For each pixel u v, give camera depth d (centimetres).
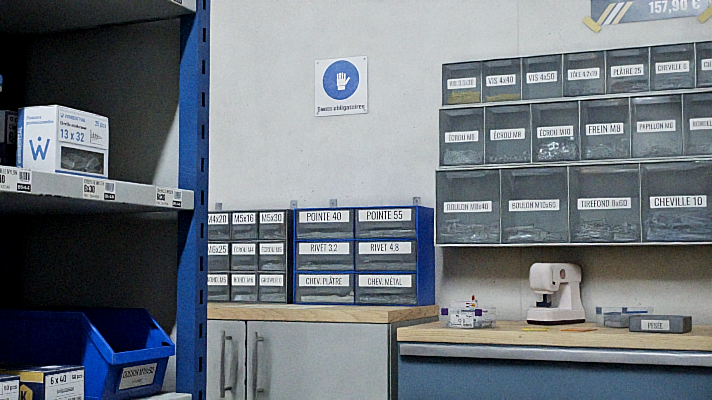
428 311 262.4
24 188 111.4
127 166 154.6
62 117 121.1
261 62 298.8
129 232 153.6
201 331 147.0
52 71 161.9
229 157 301.0
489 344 222.6
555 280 244.7
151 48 154.3
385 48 282.8
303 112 292.0
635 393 208.6
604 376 211.4
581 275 254.0
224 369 246.4
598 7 259.1
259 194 296.0
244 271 278.9
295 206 290.6
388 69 282.0
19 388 114.1
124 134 155.3
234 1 304.1
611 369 210.9
